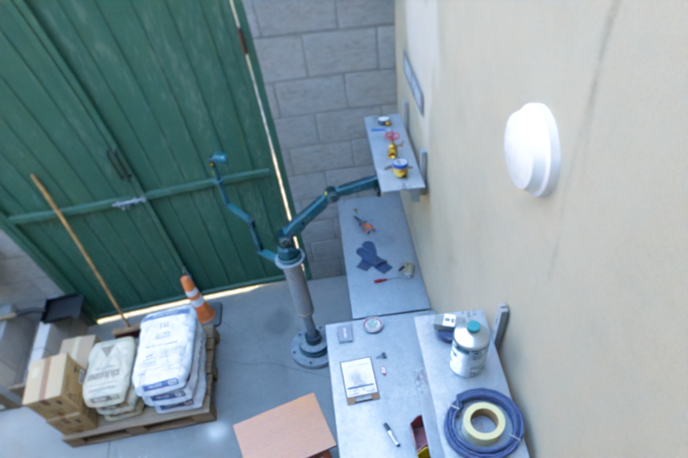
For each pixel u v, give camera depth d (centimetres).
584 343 83.7
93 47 196.8
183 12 190.6
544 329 102.0
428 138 179.5
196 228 298.3
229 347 339.6
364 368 227.4
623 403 73.5
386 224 286.2
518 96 86.5
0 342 298.2
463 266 165.5
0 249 273.3
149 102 218.5
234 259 332.4
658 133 50.3
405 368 227.6
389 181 195.4
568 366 92.9
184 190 266.0
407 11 172.8
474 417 124.8
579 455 95.0
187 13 191.0
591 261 74.4
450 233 175.6
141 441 308.6
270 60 209.0
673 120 47.6
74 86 205.5
